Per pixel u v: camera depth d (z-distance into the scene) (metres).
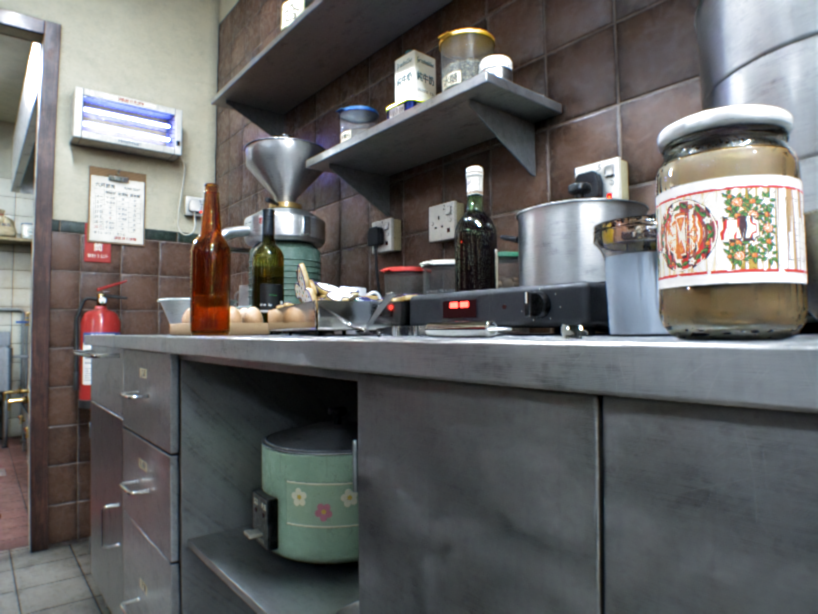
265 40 2.159
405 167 1.408
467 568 0.404
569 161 1.046
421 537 0.445
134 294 2.312
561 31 1.065
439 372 0.404
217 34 2.587
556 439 0.347
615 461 0.315
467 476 0.407
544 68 1.098
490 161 1.209
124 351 1.301
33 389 2.052
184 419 1.004
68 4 2.182
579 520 0.332
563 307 0.573
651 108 0.919
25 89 2.934
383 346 0.458
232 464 1.058
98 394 1.557
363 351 0.481
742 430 0.262
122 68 2.310
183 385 1.006
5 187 4.353
